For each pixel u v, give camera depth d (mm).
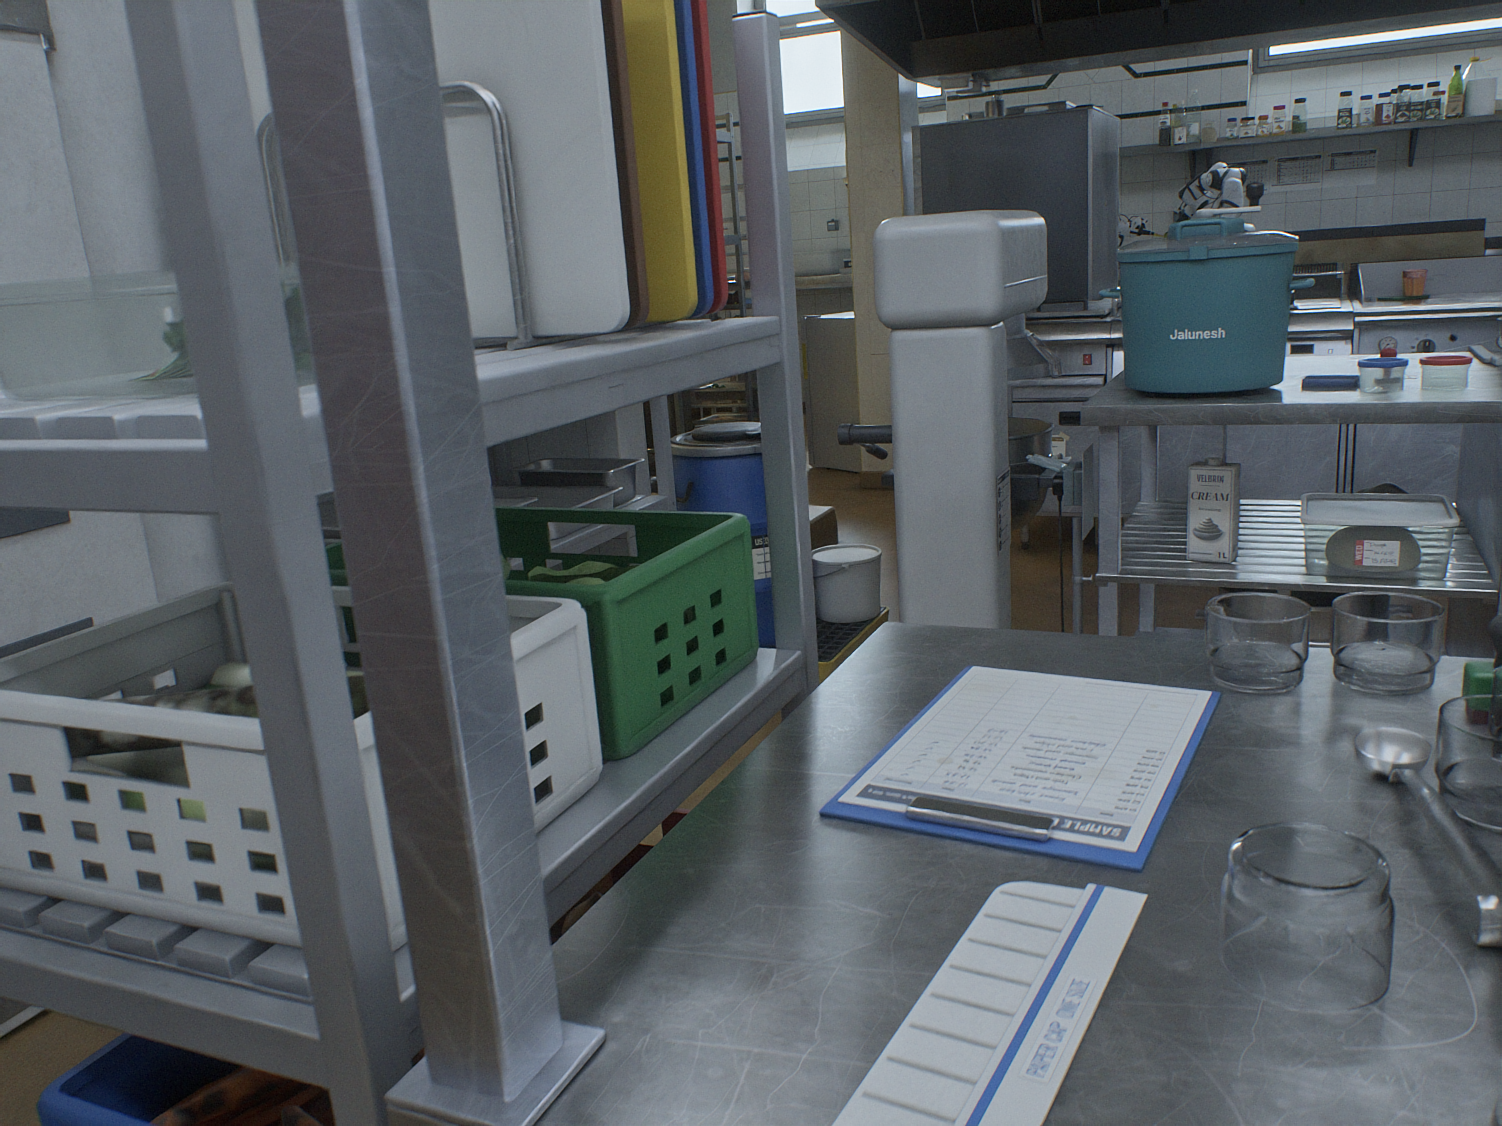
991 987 640
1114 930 681
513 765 568
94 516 2214
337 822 638
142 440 643
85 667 952
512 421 777
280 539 595
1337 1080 562
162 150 554
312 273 493
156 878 844
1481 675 912
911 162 5929
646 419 6215
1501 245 4700
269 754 632
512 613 956
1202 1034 600
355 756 649
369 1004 667
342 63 461
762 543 3478
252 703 852
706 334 1019
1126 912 698
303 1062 698
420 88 490
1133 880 745
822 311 8981
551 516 1293
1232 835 791
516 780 571
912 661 1160
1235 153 7609
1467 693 925
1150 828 800
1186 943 677
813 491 6312
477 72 928
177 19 531
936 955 683
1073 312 4546
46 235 2107
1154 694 1022
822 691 1099
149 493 625
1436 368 2538
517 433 782
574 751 933
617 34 918
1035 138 5545
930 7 5073
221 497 597
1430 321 4013
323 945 655
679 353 976
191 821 767
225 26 552
